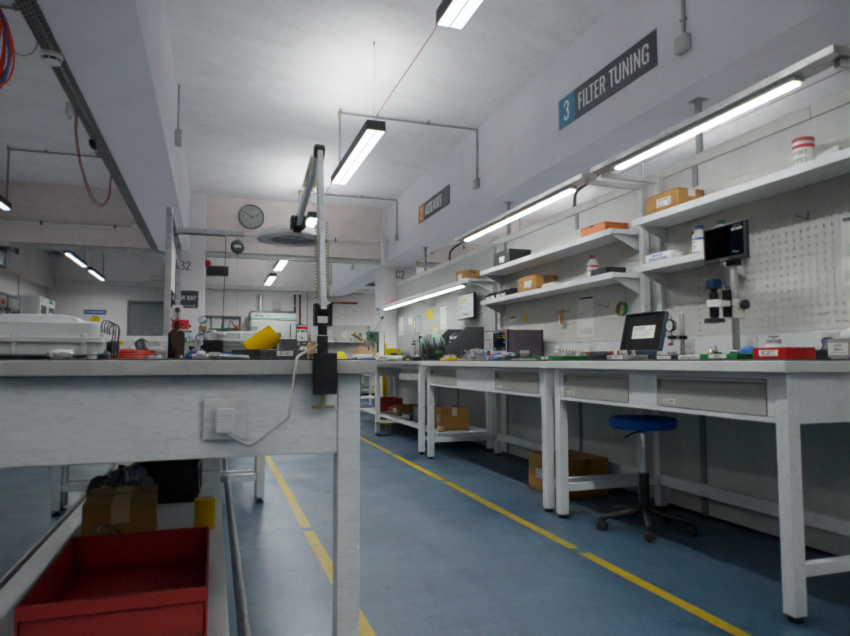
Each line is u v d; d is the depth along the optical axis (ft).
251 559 8.916
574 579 8.080
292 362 4.353
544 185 17.573
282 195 28.667
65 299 42.491
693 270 11.503
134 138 13.822
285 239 6.564
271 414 4.399
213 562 6.820
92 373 3.966
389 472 15.874
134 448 4.118
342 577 4.464
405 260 30.617
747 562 8.749
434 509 11.905
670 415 12.228
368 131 14.587
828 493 9.071
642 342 11.296
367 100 18.240
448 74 16.594
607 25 13.646
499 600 7.375
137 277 43.961
